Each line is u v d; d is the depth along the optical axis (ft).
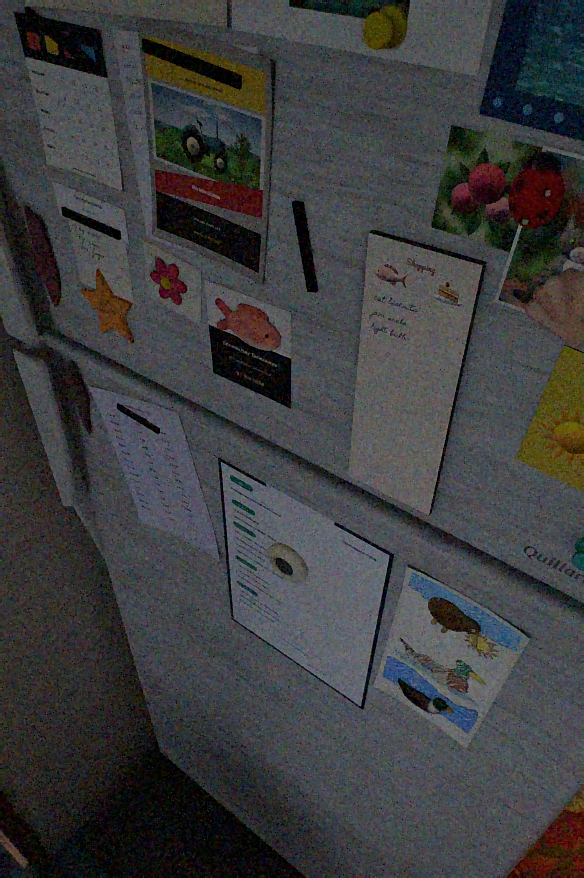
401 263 1.290
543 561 1.515
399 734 2.430
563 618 1.582
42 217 2.011
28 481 2.928
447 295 1.266
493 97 1.036
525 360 1.261
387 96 1.145
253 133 1.355
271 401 1.813
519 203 1.067
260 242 1.508
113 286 1.978
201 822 4.818
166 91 1.437
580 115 0.976
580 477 1.326
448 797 2.465
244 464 2.073
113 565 3.348
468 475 1.514
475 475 1.501
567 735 1.816
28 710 3.651
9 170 1.982
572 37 0.929
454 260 1.216
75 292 2.132
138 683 4.587
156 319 1.936
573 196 1.045
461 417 1.433
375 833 3.142
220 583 2.671
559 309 1.140
